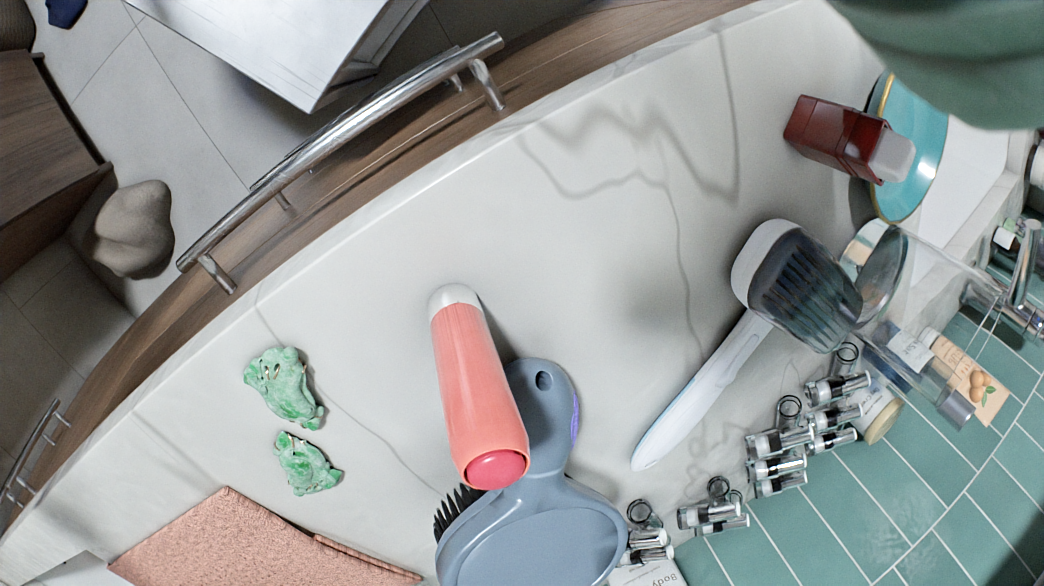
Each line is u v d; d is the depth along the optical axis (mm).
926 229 380
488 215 155
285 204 392
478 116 252
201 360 151
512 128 149
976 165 375
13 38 382
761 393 281
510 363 185
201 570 223
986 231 328
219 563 221
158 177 776
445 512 206
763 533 376
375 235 147
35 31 452
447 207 150
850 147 135
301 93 256
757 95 156
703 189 174
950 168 402
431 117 344
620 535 194
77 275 744
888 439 359
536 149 147
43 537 179
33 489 256
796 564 329
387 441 201
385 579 264
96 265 806
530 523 176
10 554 180
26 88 429
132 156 726
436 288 165
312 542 222
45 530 176
